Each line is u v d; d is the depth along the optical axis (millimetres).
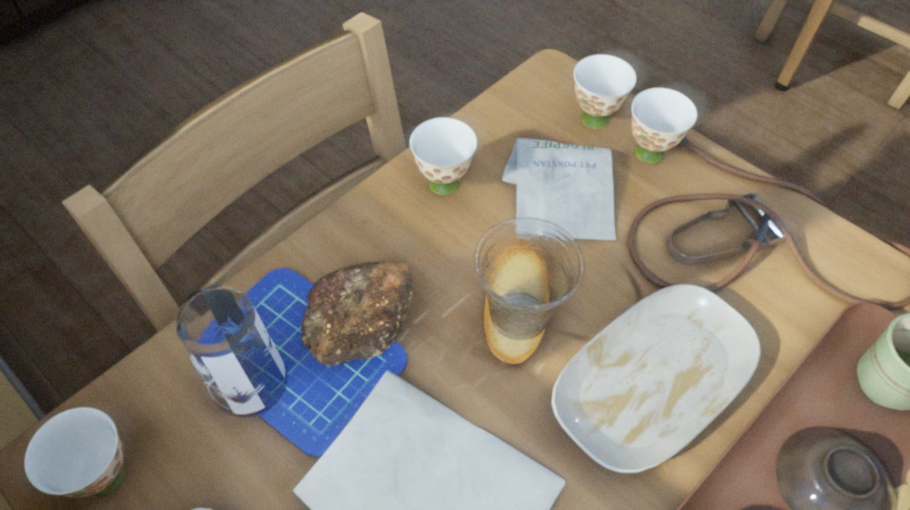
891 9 2131
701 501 595
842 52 2021
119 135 1828
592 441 617
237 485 611
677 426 633
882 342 611
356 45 835
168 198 755
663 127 815
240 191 832
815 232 765
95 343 1493
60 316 1529
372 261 742
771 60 2000
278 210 1693
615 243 756
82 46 2021
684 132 764
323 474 583
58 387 1437
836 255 749
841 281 730
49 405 1415
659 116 813
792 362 679
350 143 1816
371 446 597
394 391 630
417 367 674
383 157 980
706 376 661
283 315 702
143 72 1961
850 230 767
